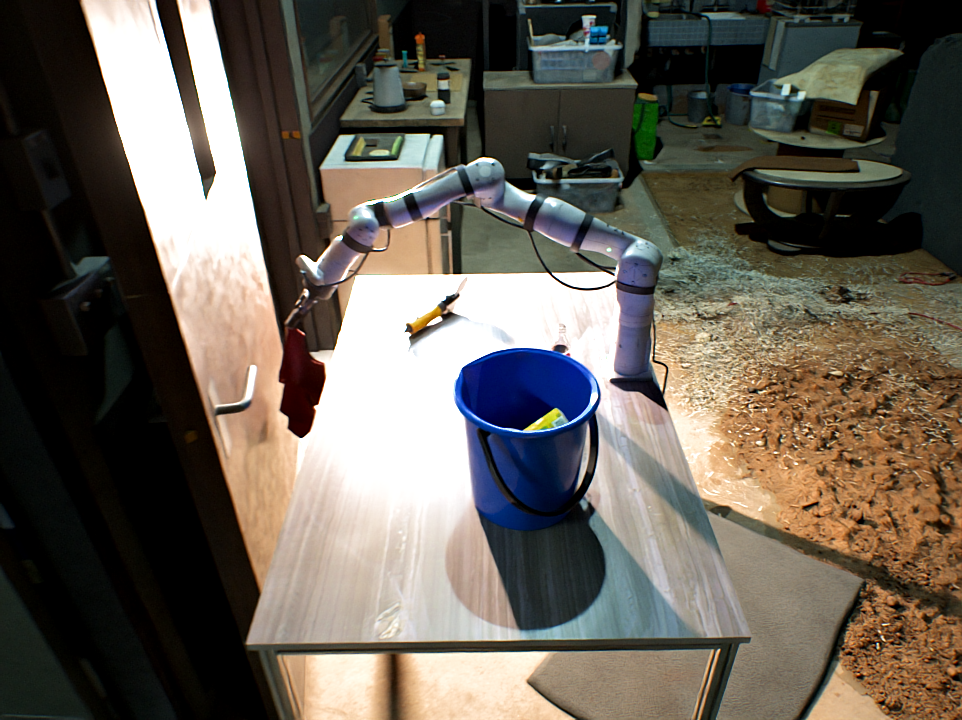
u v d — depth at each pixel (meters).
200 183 1.483
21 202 1.111
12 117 1.068
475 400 1.392
